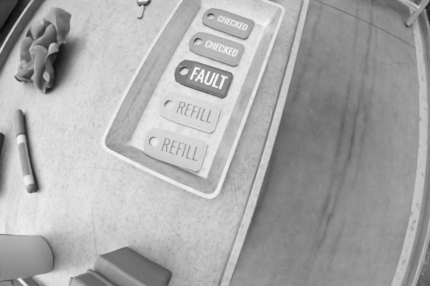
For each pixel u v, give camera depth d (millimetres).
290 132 1199
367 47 1410
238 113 287
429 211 1042
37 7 363
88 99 303
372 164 1165
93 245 243
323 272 982
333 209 1085
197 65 318
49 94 302
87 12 355
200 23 346
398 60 1402
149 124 293
